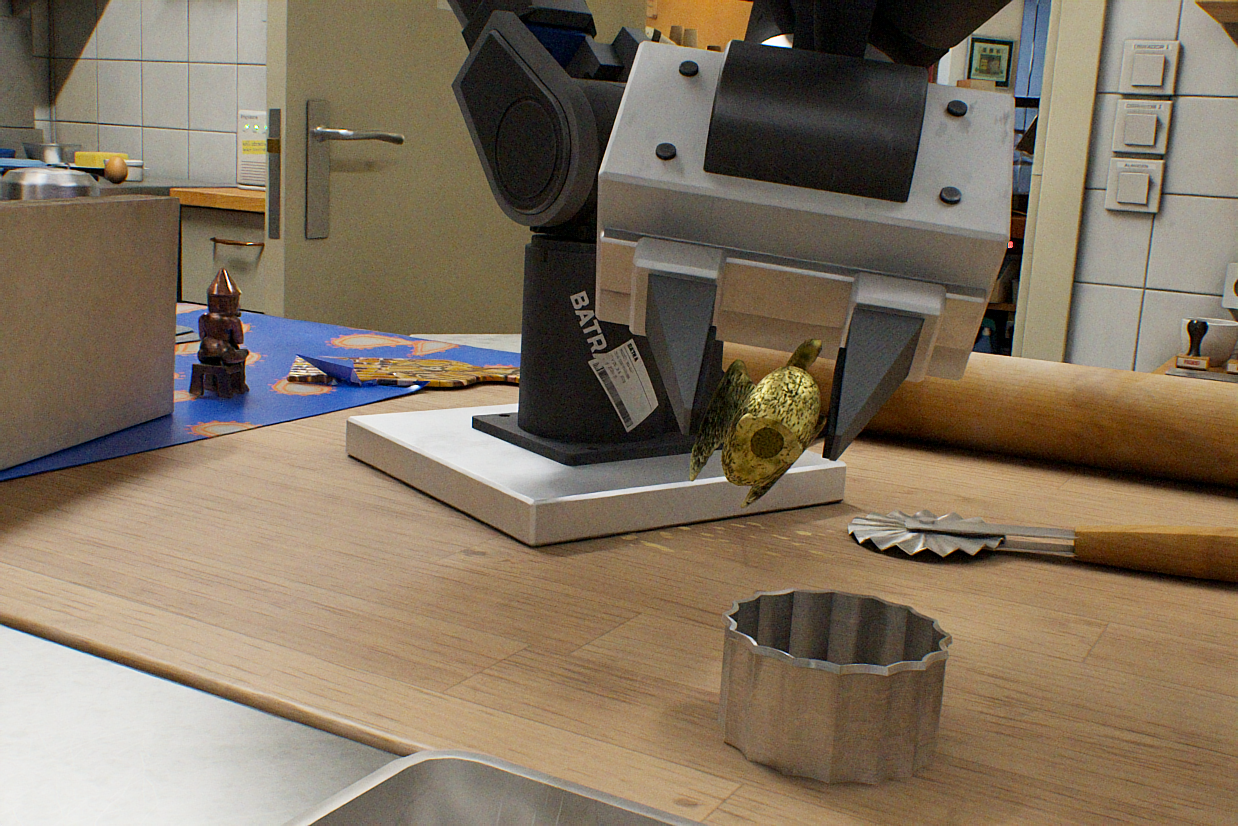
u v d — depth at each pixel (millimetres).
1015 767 343
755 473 366
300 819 257
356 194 2061
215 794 306
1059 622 453
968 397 690
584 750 338
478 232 2322
